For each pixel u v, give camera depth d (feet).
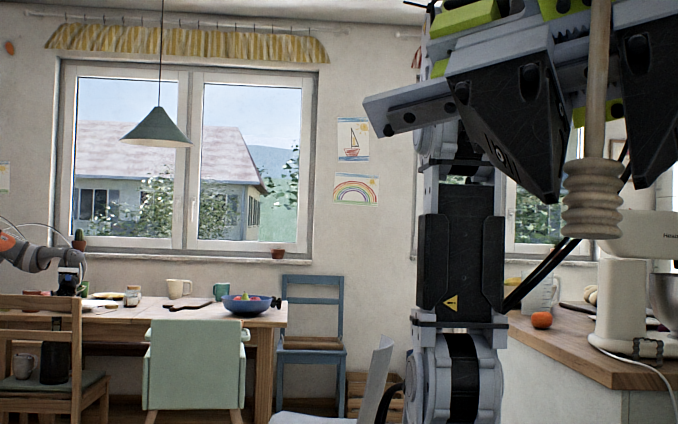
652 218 5.469
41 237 14.427
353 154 14.938
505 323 1.982
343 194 14.908
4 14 14.442
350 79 14.964
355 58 14.980
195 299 12.214
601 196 0.747
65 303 9.241
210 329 8.109
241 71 15.118
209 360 8.103
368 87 14.991
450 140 1.972
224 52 14.587
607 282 5.558
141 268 14.570
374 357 7.244
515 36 0.932
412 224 15.347
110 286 14.516
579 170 0.768
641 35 0.812
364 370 14.888
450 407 1.944
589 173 0.760
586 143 0.785
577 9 0.898
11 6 14.455
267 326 10.272
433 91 1.012
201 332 8.090
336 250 14.883
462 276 1.997
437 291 1.978
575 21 0.909
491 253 1.995
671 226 5.458
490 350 1.995
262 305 10.695
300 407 14.734
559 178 0.805
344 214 14.908
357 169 14.945
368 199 14.947
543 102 0.833
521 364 6.908
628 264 5.491
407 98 1.032
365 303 14.912
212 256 14.954
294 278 14.639
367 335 14.904
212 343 8.111
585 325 7.083
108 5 14.413
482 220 2.008
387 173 14.992
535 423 6.463
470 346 2.002
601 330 5.613
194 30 14.459
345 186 14.914
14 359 9.817
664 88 0.760
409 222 15.012
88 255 14.381
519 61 0.885
